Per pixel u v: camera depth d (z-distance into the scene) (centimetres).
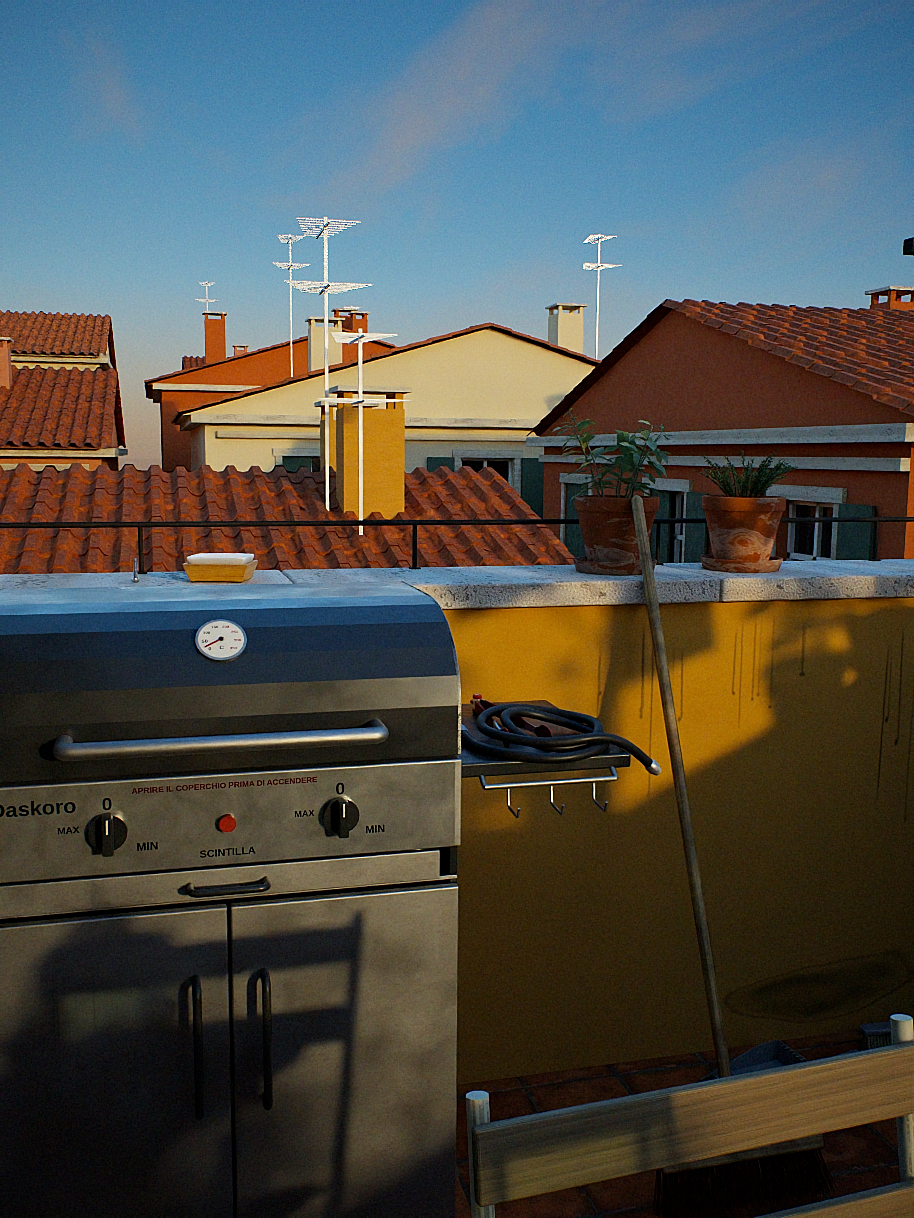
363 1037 158.9
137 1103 151.9
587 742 165.8
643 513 230.0
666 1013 246.2
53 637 148.5
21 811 142.6
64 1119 149.7
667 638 233.9
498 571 241.9
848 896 254.1
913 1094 93.1
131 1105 151.7
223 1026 153.5
